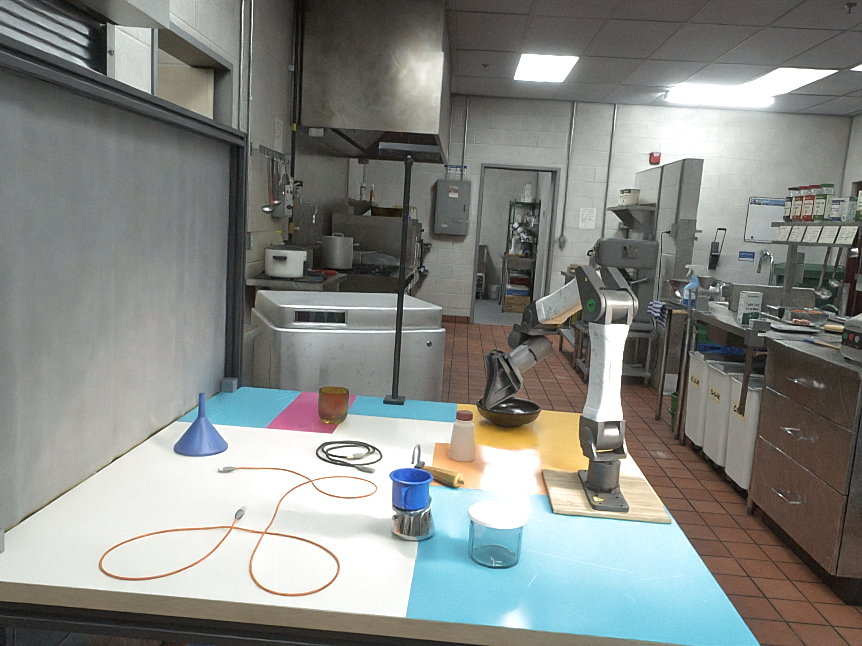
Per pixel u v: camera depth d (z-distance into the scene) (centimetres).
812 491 285.2
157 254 160.2
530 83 819.7
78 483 132.8
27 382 115.8
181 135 167.9
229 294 205.9
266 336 291.6
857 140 884.0
